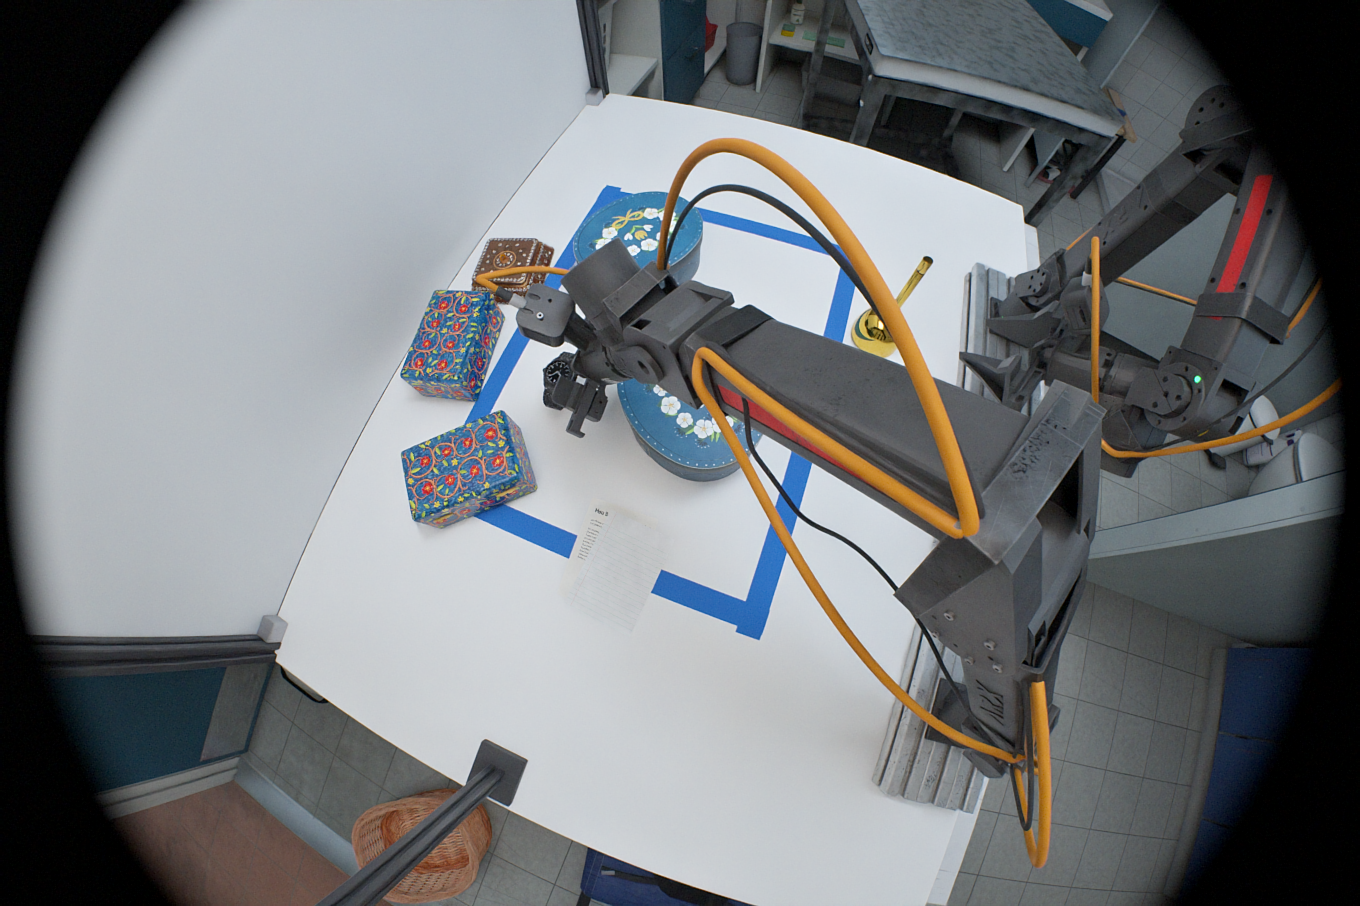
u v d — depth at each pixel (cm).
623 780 43.6
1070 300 31.7
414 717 45.7
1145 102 135.6
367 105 38.7
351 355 51.4
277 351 40.7
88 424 23.2
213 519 37.8
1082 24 102.8
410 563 51.6
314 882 92.0
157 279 25.9
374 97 38.9
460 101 50.9
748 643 48.1
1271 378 101.6
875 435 16.9
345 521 53.4
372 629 49.0
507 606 49.9
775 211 68.2
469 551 52.0
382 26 35.0
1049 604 15.6
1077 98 77.4
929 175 71.7
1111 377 32.9
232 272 32.6
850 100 186.7
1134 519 121.5
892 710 45.1
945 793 38.4
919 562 50.2
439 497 47.4
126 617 28.8
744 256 65.1
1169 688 102.7
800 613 48.9
